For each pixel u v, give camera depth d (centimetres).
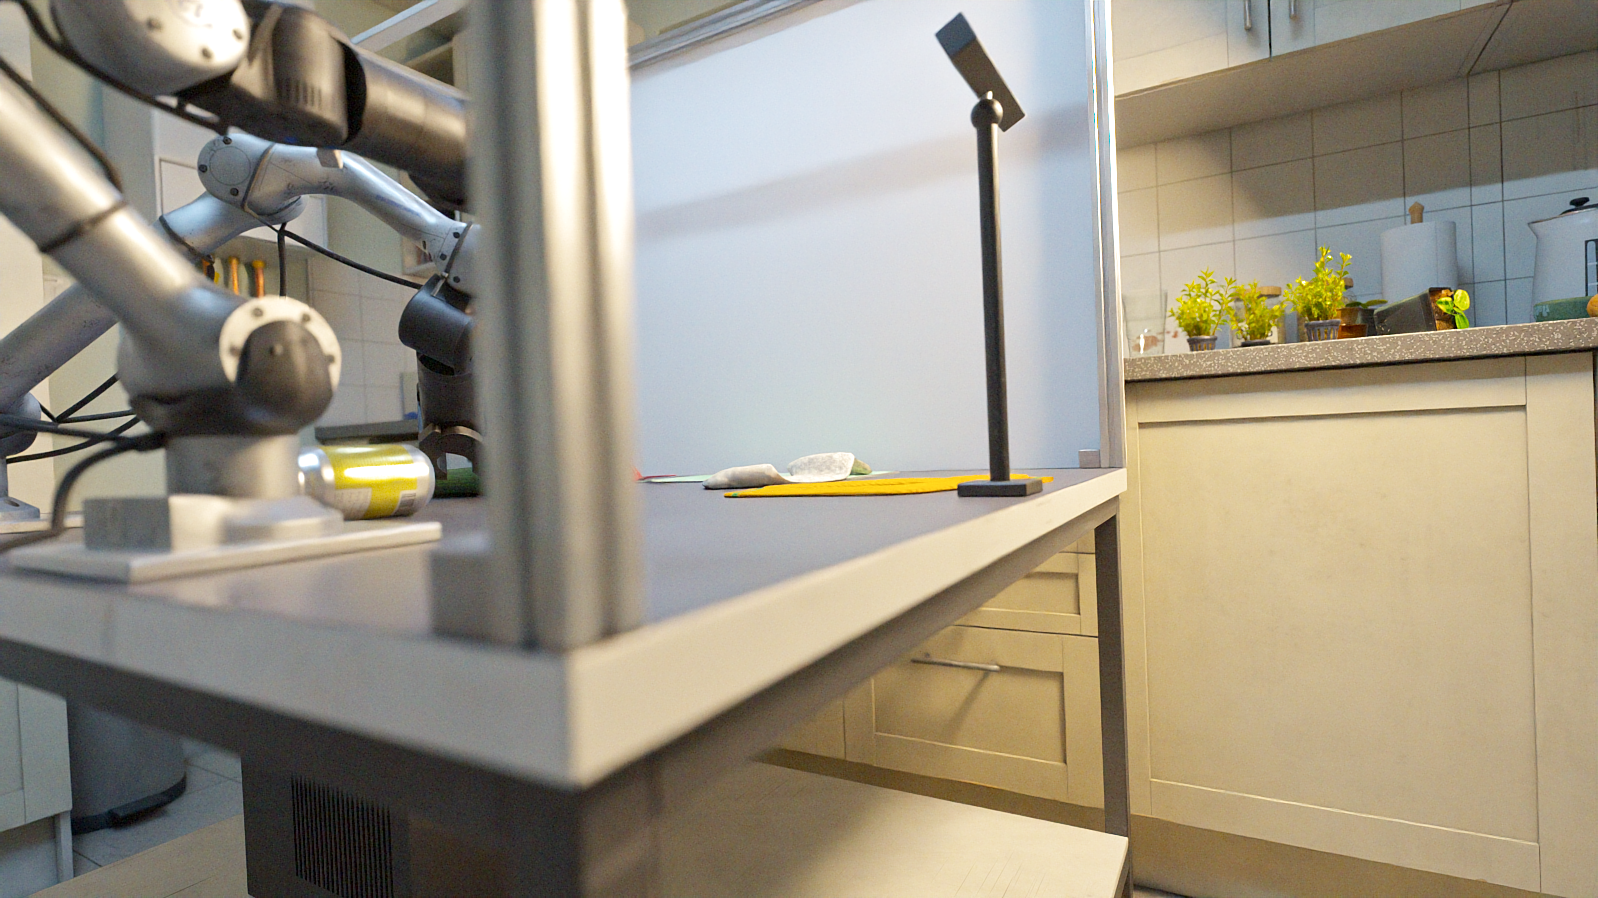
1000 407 66.5
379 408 261.3
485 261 20.4
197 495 42.6
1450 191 149.9
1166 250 175.3
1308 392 113.5
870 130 126.8
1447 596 106.6
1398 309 113.9
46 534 38.3
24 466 142.5
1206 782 122.4
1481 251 148.0
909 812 116.2
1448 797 107.3
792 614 28.8
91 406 196.9
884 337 126.7
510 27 20.6
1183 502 122.8
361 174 73.9
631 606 21.3
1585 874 100.0
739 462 142.1
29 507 74.0
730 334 142.1
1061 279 112.4
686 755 24.7
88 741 169.3
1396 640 109.7
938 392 122.4
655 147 149.6
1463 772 106.4
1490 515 104.1
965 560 46.4
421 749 24.1
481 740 21.1
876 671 37.3
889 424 126.8
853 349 129.6
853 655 35.2
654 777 23.5
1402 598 109.2
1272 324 141.0
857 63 127.6
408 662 22.7
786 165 135.0
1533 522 101.5
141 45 40.0
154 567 35.9
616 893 21.9
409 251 271.2
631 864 22.4
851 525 47.4
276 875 97.4
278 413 42.6
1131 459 125.9
